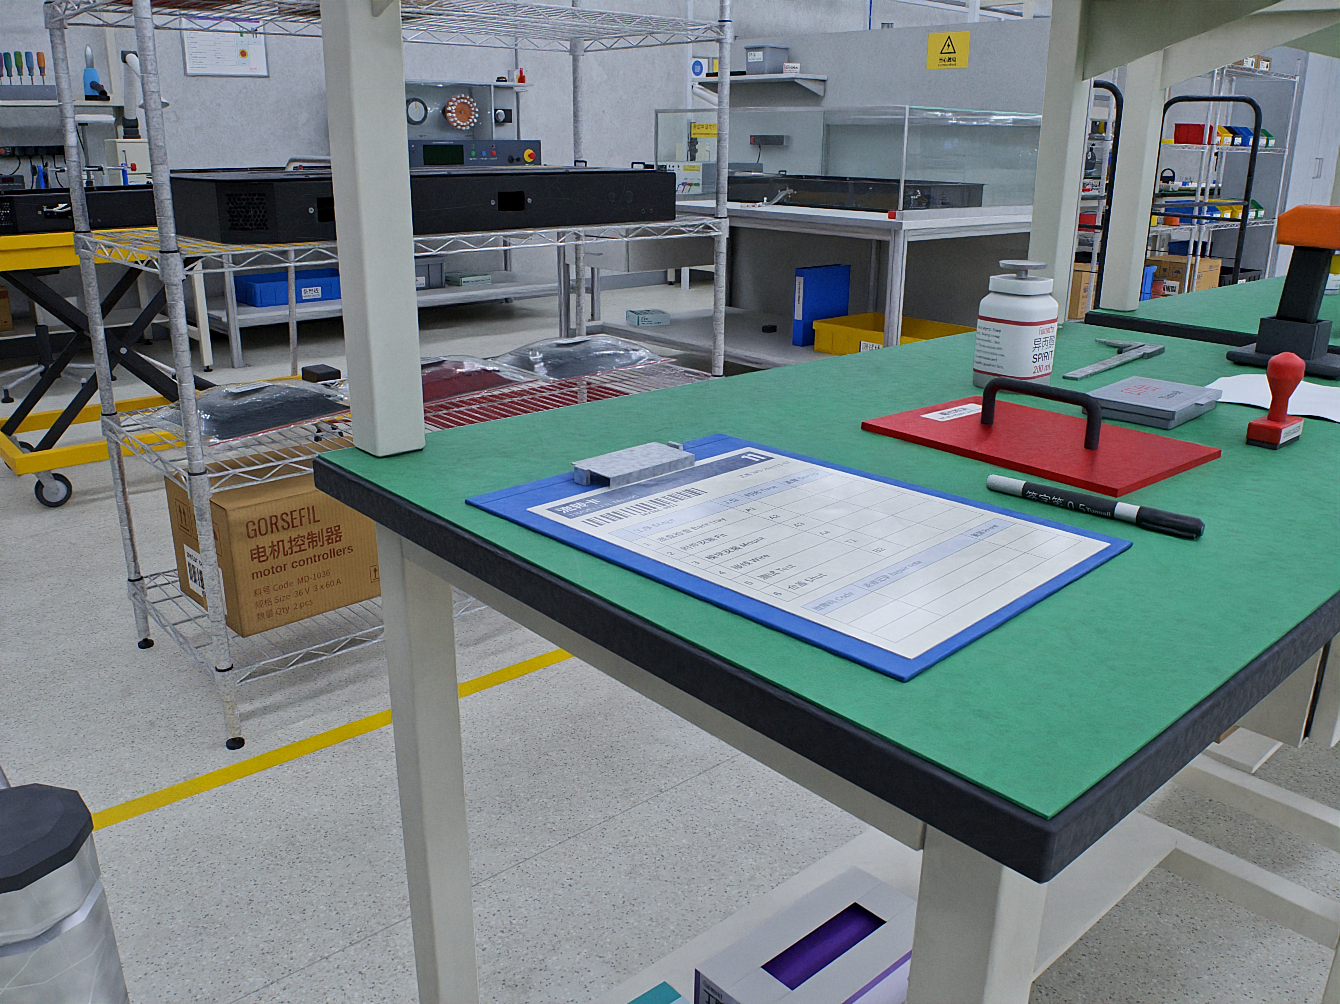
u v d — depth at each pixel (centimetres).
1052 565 56.4
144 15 148.6
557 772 180.7
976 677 45.3
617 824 167.0
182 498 200.7
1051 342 96.8
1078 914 119.4
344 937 141.9
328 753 185.1
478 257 679.5
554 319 630.4
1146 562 57.9
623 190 218.2
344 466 73.4
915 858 129.2
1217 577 55.9
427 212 190.4
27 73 491.1
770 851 160.9
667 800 173.3
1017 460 74.2
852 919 111.2
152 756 182.9
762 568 55.7
